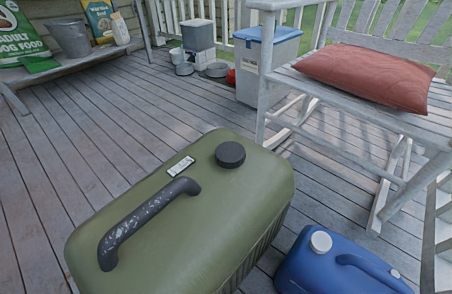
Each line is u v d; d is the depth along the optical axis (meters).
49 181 0.879
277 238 0.697
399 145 0.828
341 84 0.543
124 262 0.306
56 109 1.346
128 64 1.910
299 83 0.614
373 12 0.949
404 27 0.660
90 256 0.311
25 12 1.443
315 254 0.430
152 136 1.102
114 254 0.286
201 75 1.639
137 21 2.077
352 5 0.734
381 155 0.976
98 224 0.353
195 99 1.371
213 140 0.517
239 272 0.422
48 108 1.359
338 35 0.803
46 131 1.160
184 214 0.371
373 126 1.153
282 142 1.054
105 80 1.663
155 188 0.413
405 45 0.671
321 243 0.421
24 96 1.504
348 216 0.745
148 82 1.589
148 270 0.299
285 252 0.660
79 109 1.333
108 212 0.371
